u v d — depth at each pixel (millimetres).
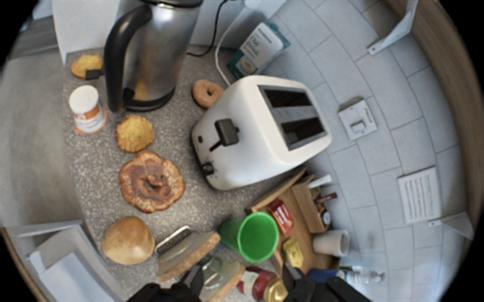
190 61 422
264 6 392
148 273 215
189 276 106
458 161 175
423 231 259
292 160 215
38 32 622
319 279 343
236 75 495
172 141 326
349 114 377
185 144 340
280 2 388
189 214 296
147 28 154
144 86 242
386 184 345
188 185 315
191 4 154
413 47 201
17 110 519
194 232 276
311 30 376
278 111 232
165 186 259
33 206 509
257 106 211
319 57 394
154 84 249
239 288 276
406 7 132
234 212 350
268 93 256
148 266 220
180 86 378
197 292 102
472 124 98
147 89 251
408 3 114
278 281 237
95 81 259
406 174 296
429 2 67
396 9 174
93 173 221
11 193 409
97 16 202
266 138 201
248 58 437
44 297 115
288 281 106
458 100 125
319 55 391
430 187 242
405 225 307
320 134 287
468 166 137
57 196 644
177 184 271
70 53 227
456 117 154
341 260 502
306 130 339
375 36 261
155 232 251
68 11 143
